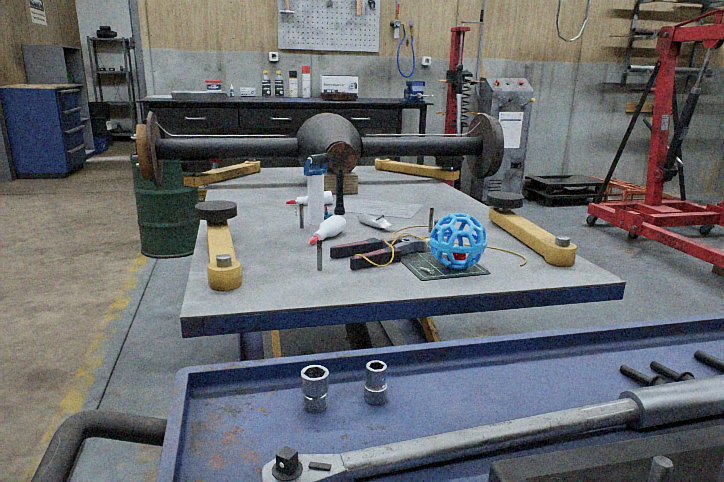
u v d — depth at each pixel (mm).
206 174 2008
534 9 4360
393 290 1086
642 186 4705
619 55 4671
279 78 3960
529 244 1363
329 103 3535
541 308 2582
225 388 518
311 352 2108
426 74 4327
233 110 3442
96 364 2010
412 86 3599
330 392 518
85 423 411
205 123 3428
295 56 4047
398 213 1673
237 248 1318
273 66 4034
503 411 495
